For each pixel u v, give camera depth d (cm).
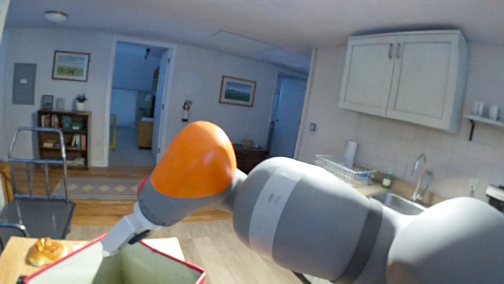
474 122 102.5
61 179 257.5
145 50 449.0
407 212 132.0
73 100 292.3
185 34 281.0
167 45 335.4
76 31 269.0
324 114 236.1
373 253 21.5
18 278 44.7
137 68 569.8
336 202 22.0
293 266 23.0
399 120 144.3
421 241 13.8
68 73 278.4
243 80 406.5
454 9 80.0
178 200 36.1
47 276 31.6
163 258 46.9
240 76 404.3
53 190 226.5
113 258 50.5
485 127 97.6
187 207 37.3
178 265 45.8
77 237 166.2
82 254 40.8
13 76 237.5
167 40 329.6
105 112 317.7
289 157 526.8
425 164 127.0
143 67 571.7
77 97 282.1
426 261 12.2
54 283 33.1
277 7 155.3
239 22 206.4
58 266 34.5
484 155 97.5
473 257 9.1
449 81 99.5
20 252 56.2
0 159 249.7
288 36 225.8
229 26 224.2
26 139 267.9
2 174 150.1
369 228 21.8
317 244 20.8
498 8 53.5
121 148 445.5
